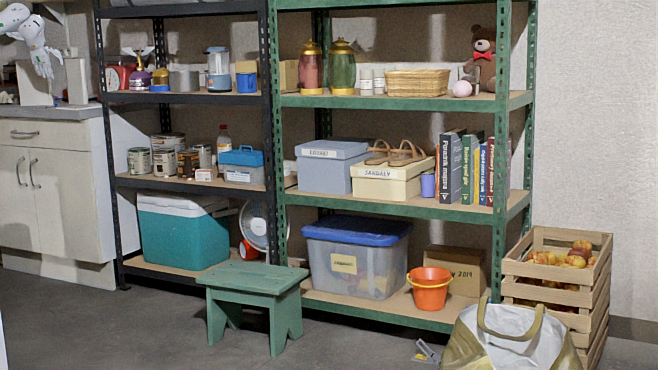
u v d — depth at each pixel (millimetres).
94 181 3184
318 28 2965
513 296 2309
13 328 2927
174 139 3283
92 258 3262
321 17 2979
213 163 3462
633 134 2502
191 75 2988
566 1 2525
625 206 2563
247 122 3314
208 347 2695
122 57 3318
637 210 2545
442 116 2838
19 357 2656
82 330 2887
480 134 2550
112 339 2792
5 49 4049
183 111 3491
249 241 3057
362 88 2584
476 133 2509
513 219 2777
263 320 2934
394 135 2958
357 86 2997
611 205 2586
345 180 2696
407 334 2758
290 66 2984
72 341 2784
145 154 3198
